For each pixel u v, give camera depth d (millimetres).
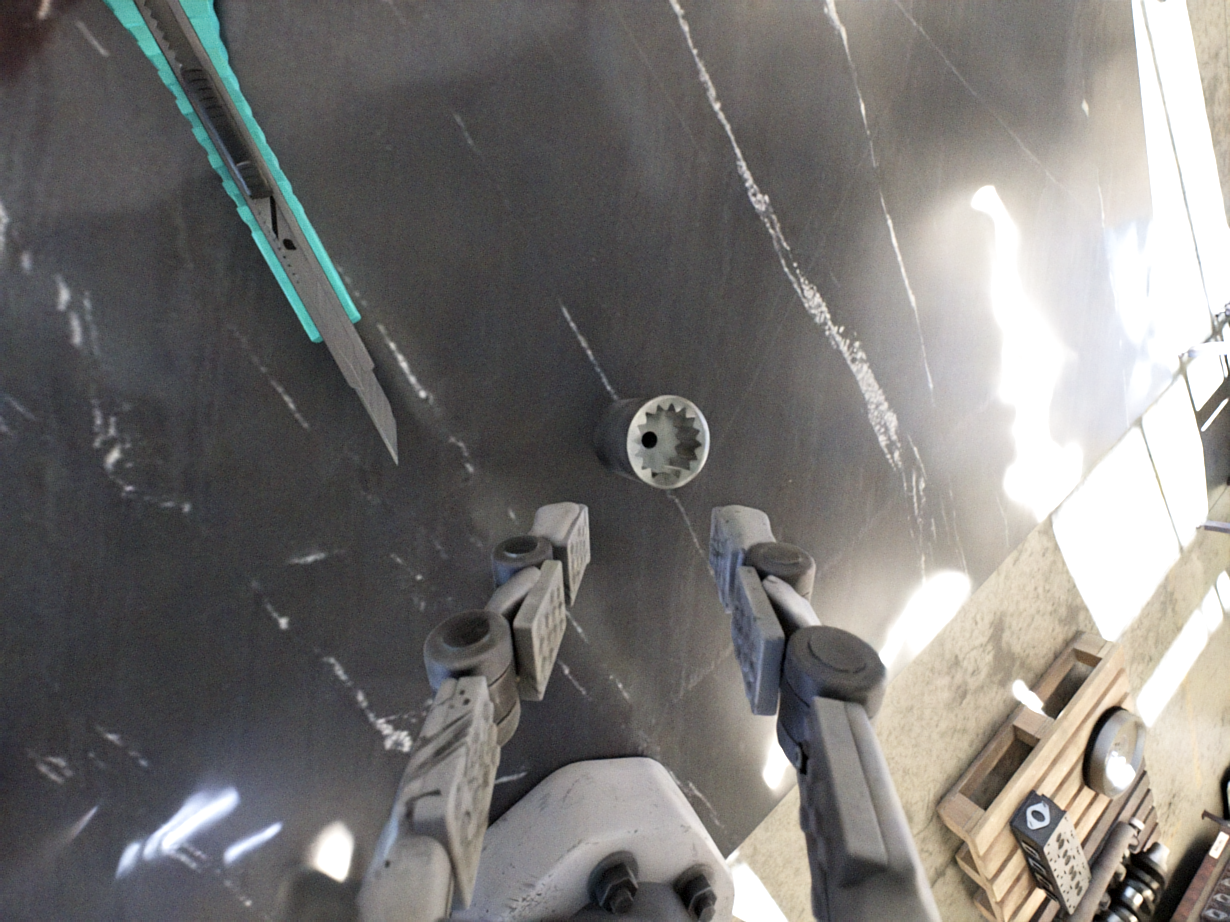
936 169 291
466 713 53
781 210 247
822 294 265
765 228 244
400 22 169
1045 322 359
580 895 191
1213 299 2261
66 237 141
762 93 234
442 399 190
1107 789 1903
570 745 233
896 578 322
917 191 286
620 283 215
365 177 170
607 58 201
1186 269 2108
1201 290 2196
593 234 207
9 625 146
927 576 336
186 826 171
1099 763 1883
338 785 191
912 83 274
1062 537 1935
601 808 207
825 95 250
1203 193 2089
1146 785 2265
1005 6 299
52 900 158
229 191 150
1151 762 2644
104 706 158
